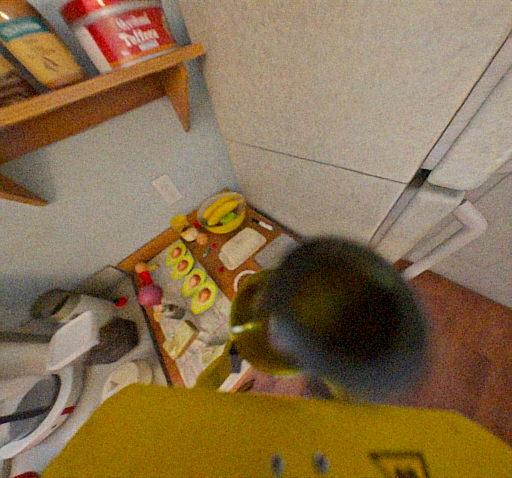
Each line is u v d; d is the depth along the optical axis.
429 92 0.191
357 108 0.250
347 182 0.343
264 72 0.318
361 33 0.199
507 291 0.965
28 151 0.361
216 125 0.622
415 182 0.292
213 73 0.415
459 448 0.065
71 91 0.262
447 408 0.839
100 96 0.389
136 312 0.562
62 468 0.064
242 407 0.081
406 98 0.207
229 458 0.065
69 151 0.412
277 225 0.665
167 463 0.064
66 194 0.447
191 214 0.727
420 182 0.289
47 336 0.460
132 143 0.486
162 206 0.641
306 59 0.256
